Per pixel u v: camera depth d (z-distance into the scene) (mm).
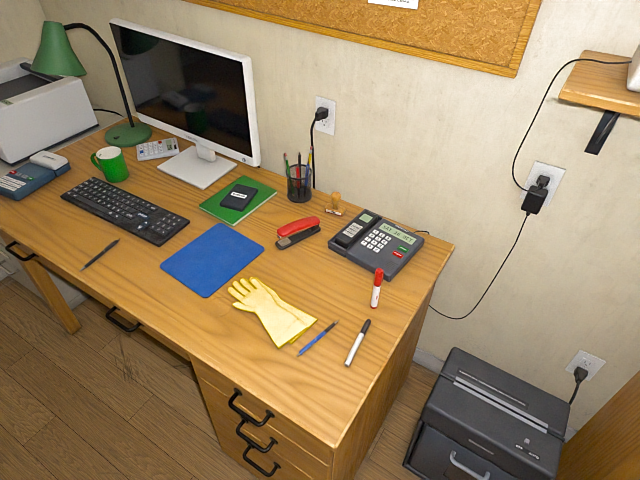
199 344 1000
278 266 1182
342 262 1196
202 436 1582
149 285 1127
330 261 1198
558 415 1183
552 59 921
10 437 1579
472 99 1059
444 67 1051
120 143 1604
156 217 1305
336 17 1117
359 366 964
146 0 1473
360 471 1503
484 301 1419
